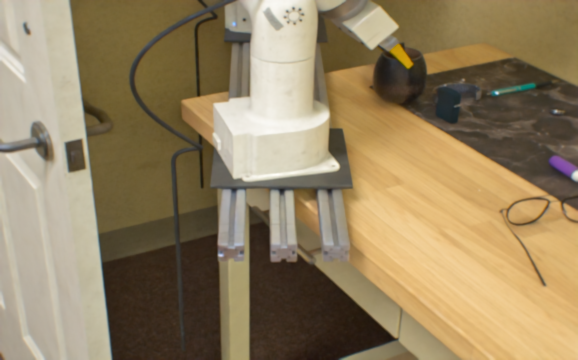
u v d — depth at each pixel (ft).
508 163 4.510
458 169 4.471
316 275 8.423
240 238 3.745
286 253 3.740
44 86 4.209
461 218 4.081
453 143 4.709
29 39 4.180
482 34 5.963
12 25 4.408
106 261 8.573
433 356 3.900
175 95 8.033
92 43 7.430
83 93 7.621
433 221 4.056
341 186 4.096
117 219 8.433
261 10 3.827
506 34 5.775
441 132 4.816
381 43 4.701
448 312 3.498
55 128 4.265
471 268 3.750
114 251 8.591
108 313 7.907
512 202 4.208
